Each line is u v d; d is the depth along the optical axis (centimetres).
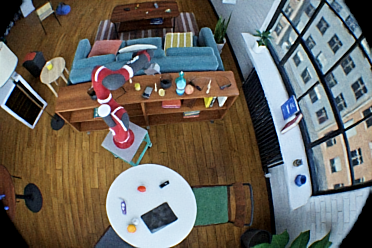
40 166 190.2
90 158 205.8
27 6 304.5
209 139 230.2
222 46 267.4
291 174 139.6
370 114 69.4
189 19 317.3
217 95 171.5
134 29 273.0
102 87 114.6
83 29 292.3
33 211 161.0
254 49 190.2
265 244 122.3
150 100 163.3
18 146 193.6
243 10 219.2
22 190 169.7
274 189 194.2
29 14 329.5
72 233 163.6
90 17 308.5
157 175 137.3
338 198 91.0
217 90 173.6
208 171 214.7
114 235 135.9
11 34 293.8
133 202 127.1
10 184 110.4
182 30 301.8
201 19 321.8
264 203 203.0
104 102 127.6
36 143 201.3
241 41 248.3
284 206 169.4
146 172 137.3
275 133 172.1
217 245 179.4
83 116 184.8
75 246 156.6
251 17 203.7
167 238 118.4
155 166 139.8
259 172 218.7
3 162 176.9
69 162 199.8
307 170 141.9
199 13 330.1
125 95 162.9
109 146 158.3
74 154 204.8
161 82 169.8
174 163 215.0
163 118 226.1
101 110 106.1
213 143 228.7
